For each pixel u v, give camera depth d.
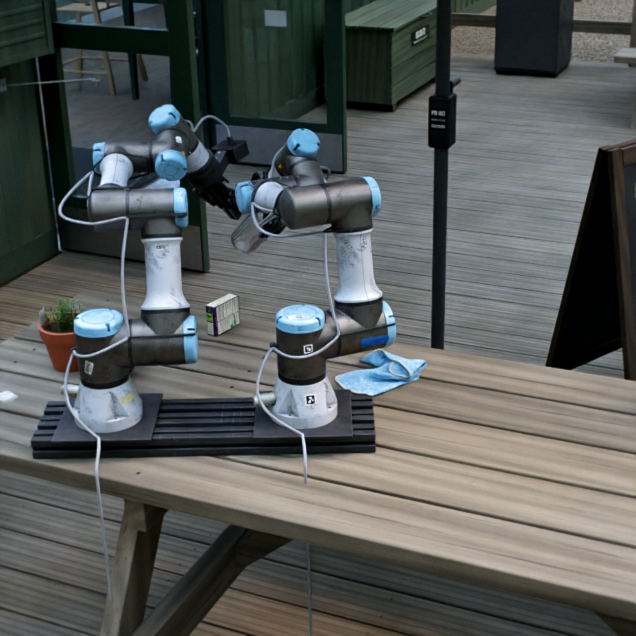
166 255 2.124
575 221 5.472
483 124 7.084
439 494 2.032
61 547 3.184
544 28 8.028
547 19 7.996
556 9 7.946
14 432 2.266
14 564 3.118
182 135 2.337
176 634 2.303
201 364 2.517
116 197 2.115
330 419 2.178
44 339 2.461
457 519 1.962
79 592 3.002
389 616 2.887
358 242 2.124
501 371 2.454
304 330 2.099
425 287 4.788
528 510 1.981
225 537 2.506
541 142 6.698
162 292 2.126
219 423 2.204
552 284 4.787
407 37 7.403
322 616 2.893
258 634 2.836
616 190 3.311
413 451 2.171
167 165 2.283
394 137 6.866
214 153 2.520
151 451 2.164
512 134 6.865
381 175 6.192
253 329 2.674
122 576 2.195
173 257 2.132
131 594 2.208
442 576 3.028
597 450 2.154
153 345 2.119
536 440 2.192
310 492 2.048
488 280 4.841
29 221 5.022
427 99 7.688
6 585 3.036
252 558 2.484
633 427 2.228
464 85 8.027
